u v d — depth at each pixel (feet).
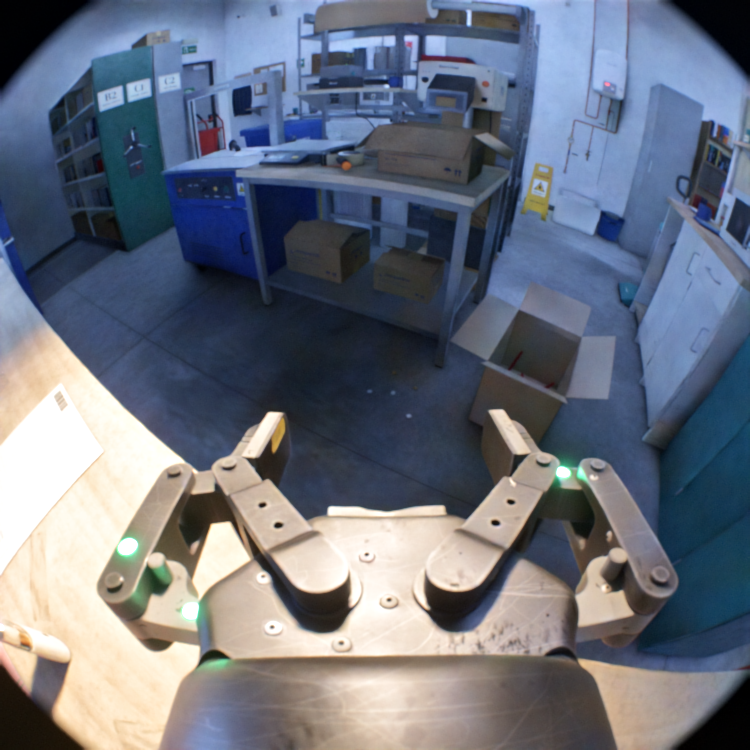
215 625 0.170
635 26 4.711
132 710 0.321
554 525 3.504
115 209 7.463
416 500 3.788
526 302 4.592
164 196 8.851
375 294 5.584
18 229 7.623
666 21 3.664
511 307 4.595
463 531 0.230
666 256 5.551
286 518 0.251
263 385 4.951
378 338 5.730
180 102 7.393
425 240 8.554
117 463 0.746
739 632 1.196
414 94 4.444
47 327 1.187
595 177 9.903
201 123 14.164
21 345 1.095
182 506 0.292
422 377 5.134
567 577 3.042
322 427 4.470
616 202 10.045
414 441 4.353
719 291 2.769
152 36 5.130
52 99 5.812
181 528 0.326
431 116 7.010
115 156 6.556
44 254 9.391
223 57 12.076
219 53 11.690
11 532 0.513
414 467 4.091
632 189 9.043
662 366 4.215
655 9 3.529
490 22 4.526
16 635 0.231
